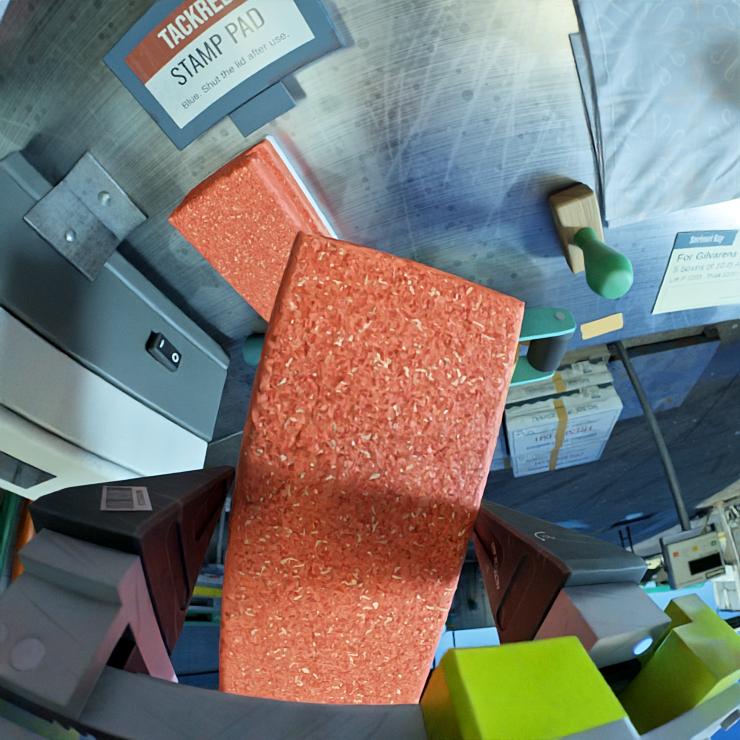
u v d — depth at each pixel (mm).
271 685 87
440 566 95
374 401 87
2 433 117
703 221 202
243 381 376
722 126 126
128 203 169
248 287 212
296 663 88
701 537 1068
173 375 246
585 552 71
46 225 130
